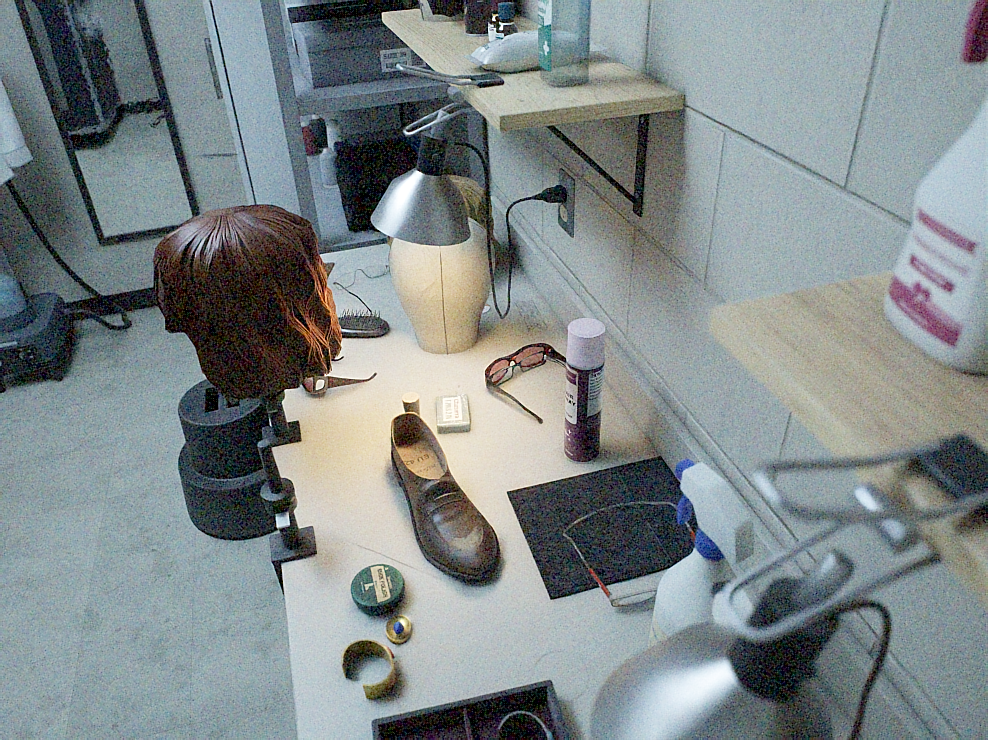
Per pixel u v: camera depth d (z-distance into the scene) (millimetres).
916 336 413
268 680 1822
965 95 511
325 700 813
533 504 1047
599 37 1073
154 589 2068
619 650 852
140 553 2182
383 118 2670
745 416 898
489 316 1486
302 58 1750
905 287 418
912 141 567
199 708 1762
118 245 3241
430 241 976
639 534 992
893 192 598
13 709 1762
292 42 2182
